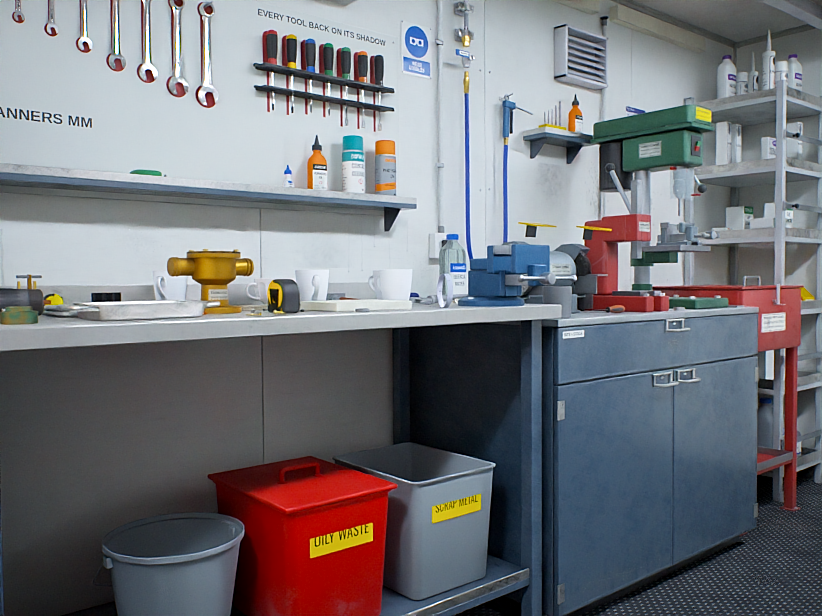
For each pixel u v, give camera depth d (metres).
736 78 3.635
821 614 2.210
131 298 1.924
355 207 2.315
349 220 2.375
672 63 3.546
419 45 2.540
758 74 3.824
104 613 1.832
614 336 2.192
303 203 2.182
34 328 1.173
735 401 2.665
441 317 1.723
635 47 3.351
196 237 2.051
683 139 2.652
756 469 2.777
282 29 2.185
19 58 1.744
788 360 3.189
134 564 1.511
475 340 2.268
